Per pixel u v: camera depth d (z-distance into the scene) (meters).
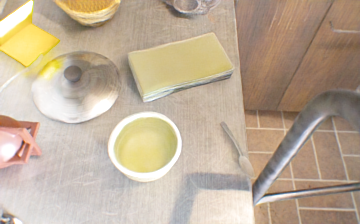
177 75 0.732
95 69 0.747
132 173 0.577
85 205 0.617
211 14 0.894
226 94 0.759
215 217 0.614
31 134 0.620
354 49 1.299
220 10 0.903
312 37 1.248
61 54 0.802
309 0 1.105
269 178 0.586
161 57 0.755
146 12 0.888
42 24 0.850
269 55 1.336
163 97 0.748
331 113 0.370
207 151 0.683
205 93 0.758
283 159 0.516
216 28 0.867
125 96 0.746
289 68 1.403
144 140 0.675
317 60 1.357
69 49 0.811
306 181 1.602
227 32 0.861
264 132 1.733
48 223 0.598
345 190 0.751
